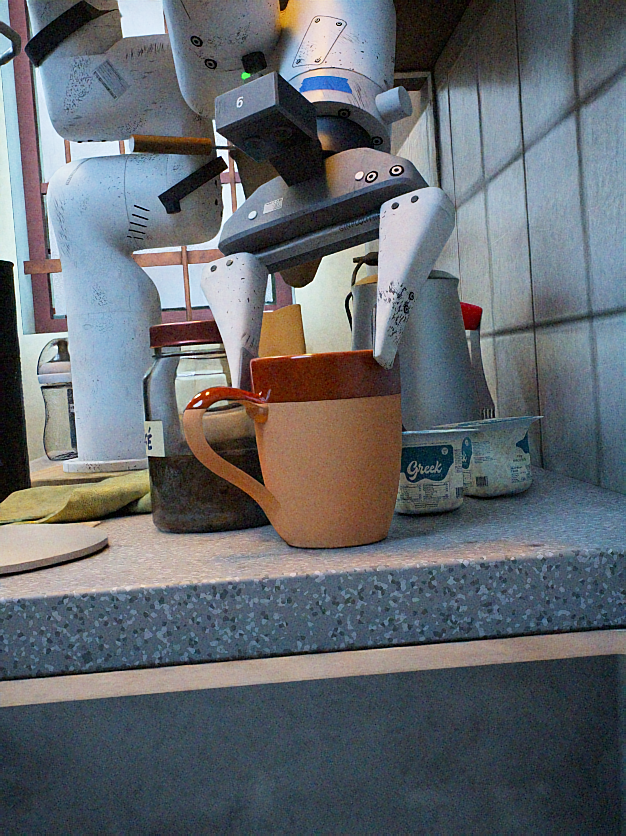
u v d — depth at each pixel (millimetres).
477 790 432
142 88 977
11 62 2173
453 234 1207
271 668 446
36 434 2102
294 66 644
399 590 500
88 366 1027
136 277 1036
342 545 556
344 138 617
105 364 1022
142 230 1027
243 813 427
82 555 581
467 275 1145
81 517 735
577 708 435
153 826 425
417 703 431
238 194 6269
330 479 544
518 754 433
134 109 987
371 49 648
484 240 1052
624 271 666
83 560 577
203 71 683
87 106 988
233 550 575
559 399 830
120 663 494
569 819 434
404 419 797
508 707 433
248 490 558
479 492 710
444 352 805
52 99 999
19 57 2185
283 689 428
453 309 818
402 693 431
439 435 642
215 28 650
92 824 424
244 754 427
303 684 429
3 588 511
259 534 626
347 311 1523
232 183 2147
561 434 831
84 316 1026
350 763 429
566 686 434
